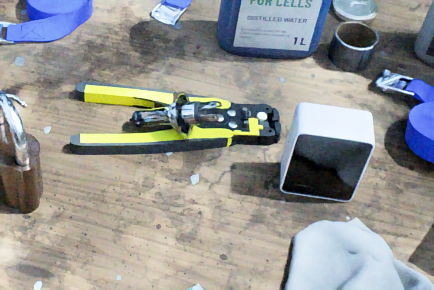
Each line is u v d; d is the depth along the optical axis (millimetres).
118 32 816
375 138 716
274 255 623
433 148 672
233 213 652
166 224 642
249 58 791
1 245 624
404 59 796
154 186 670
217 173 682
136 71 774
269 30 759
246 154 699
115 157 693
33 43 801
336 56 779
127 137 692
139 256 620
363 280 560
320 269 597
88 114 730
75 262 614
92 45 800
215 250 625
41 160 689
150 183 673
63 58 785
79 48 797
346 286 558
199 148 700
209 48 801
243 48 781
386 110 743
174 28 822
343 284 569
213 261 618
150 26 824
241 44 775
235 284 603
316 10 736
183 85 761
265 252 625
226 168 687
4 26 815
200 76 771
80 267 611
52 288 597
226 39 780
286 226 644
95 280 603
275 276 609
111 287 599
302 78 772
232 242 631
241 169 686
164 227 640
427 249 630
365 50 759
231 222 645
